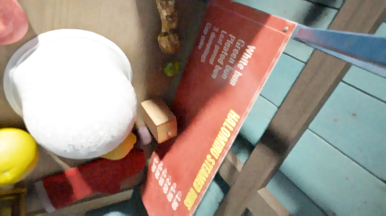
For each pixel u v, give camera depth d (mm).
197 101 546
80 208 838
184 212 584
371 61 142
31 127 339
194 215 850
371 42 150
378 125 426
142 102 592
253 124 645
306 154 529
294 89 507
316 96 470
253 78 420
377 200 426
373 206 430
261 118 625
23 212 483
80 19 403
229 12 468
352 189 457
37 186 533
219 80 489
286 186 567
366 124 440
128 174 699
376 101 428
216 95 496
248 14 430
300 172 540
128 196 973
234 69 456
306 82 486
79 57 375
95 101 338
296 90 503
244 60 437
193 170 556
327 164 494
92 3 400
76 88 330
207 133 518
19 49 375
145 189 754
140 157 686
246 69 433
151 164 723
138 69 530
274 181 593
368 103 438
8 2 318
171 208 631
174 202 620
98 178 632
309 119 495
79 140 341
